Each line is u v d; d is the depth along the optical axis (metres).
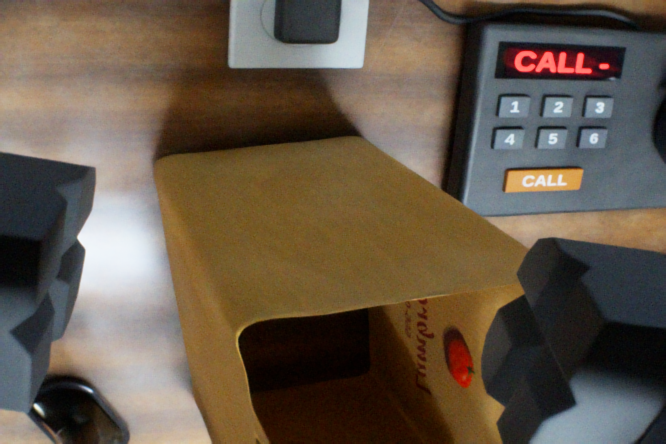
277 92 0.553
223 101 0.545
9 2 0.476
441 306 0.510
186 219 0.439
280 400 0.655
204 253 0.395
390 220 0.426
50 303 0.060
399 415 0.627
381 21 0.549
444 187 0.623
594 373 0.056
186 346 0.606
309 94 0.560
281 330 0.642
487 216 0.611
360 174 0.500
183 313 0.579
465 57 0.568
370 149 0.545
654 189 0.645
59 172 0.059
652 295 0.059
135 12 0.502
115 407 0.633
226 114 0.550
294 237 0.408
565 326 0.060
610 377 0.057
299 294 0.348
